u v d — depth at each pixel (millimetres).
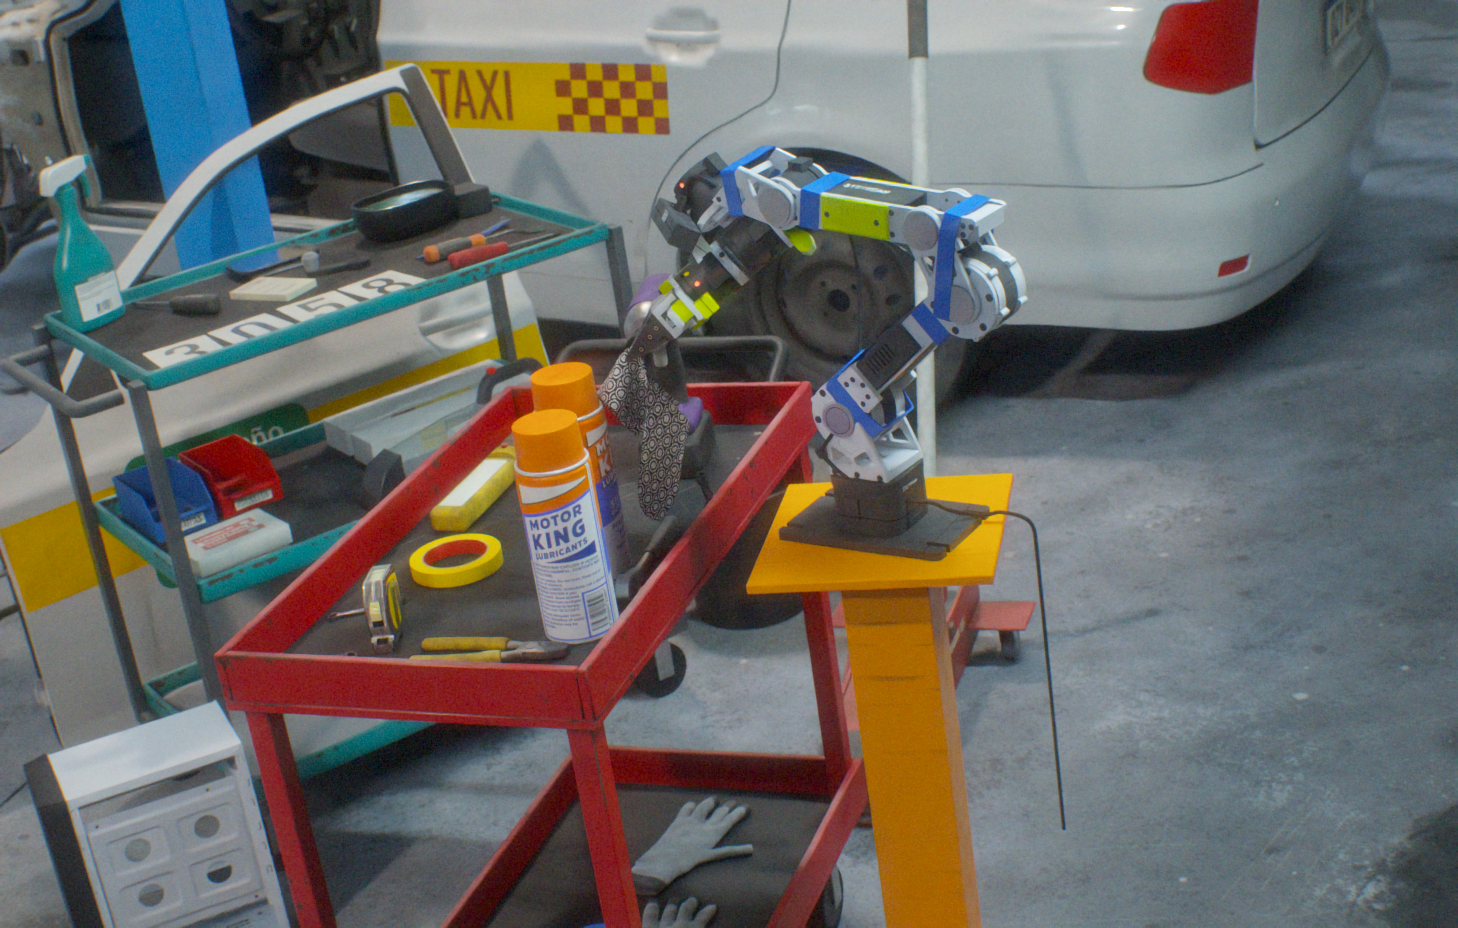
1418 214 5657
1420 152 6181
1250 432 4485
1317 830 3100
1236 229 4302
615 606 2366
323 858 3437
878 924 3053
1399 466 4218
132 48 4059
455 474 2827
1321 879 2985
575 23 4679
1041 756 3414
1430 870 2962
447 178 4239
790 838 2964
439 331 4117
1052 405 4786
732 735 3624
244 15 5671
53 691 3759
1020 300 2253
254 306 3417
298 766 3368
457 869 3351
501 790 3562
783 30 4455
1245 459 4361
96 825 3013
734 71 4517
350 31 6151
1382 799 3146
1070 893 3052
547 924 2851
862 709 2497
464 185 3767
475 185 3755
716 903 2841
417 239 3648
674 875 2894
